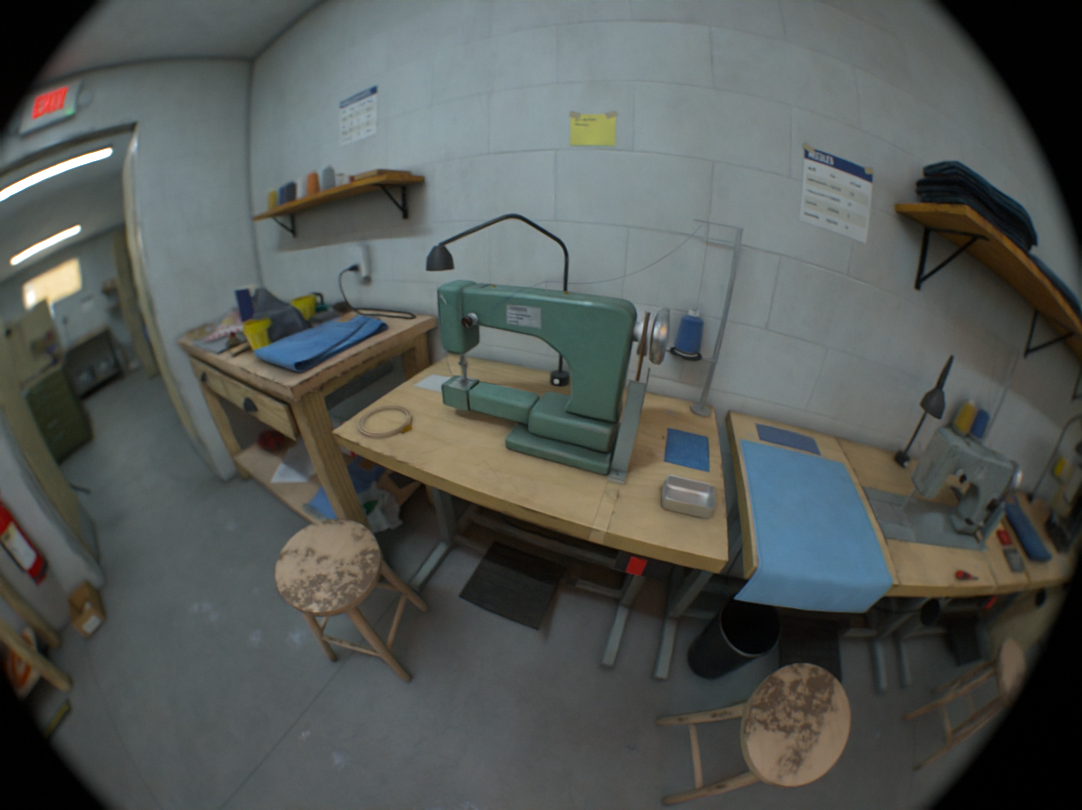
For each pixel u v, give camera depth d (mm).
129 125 463
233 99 888
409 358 1146
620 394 616
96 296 2381
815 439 730
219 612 868
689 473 647
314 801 380
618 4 444
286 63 811
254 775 376
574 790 521
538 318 605
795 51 329
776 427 788
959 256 317
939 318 430
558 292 606
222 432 1390
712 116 539
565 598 1133
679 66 498
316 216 1161
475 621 1047
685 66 492
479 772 577
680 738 622
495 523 1377
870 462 619
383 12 611
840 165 439
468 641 977
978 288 300
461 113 767
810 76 351
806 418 769
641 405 566
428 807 456
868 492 526
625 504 581
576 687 829
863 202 450
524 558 1184
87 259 2013
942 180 213
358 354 850
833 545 431
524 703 786
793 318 682
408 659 896
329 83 825
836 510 503
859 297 563
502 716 745
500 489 618
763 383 794
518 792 522
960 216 187
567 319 584
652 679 824
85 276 2071
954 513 354
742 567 1098
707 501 569
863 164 401
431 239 1014
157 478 1434
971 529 286
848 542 427
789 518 509
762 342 750
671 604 1013
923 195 295
